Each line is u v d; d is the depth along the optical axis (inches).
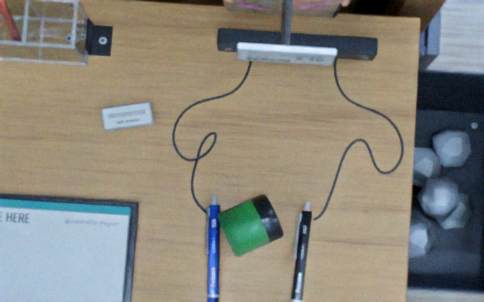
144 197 40.57
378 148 40.71
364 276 40.23
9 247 39.61
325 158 40.68
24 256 39.58
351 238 40.38
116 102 40.93
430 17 43.10
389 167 40.63
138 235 40.43
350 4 47.72
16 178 40.67
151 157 40.72
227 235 38.78
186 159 40.58
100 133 40.82
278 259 40.31
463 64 77.68
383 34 41.14
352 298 40.15
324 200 40.52
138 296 40.20
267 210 38.87
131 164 40.70
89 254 39.57
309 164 40.66
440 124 54.90
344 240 40.37
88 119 40.87
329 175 40.61
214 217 40.08
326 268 40.27
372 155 40.60
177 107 40.90
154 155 40.72
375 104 40.87
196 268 40.30
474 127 54.82
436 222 54.40
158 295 40.20
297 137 40.76
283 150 40.72
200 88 40.97
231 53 41.10
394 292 40.17
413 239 52.52
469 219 54.41
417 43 41.10
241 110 40.88
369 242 40.36
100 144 40.78
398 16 43.28
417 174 52.90
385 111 40.84
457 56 77.74
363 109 40.86
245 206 39.17
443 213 51.42
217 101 40.92
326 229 40.41
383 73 40.99
